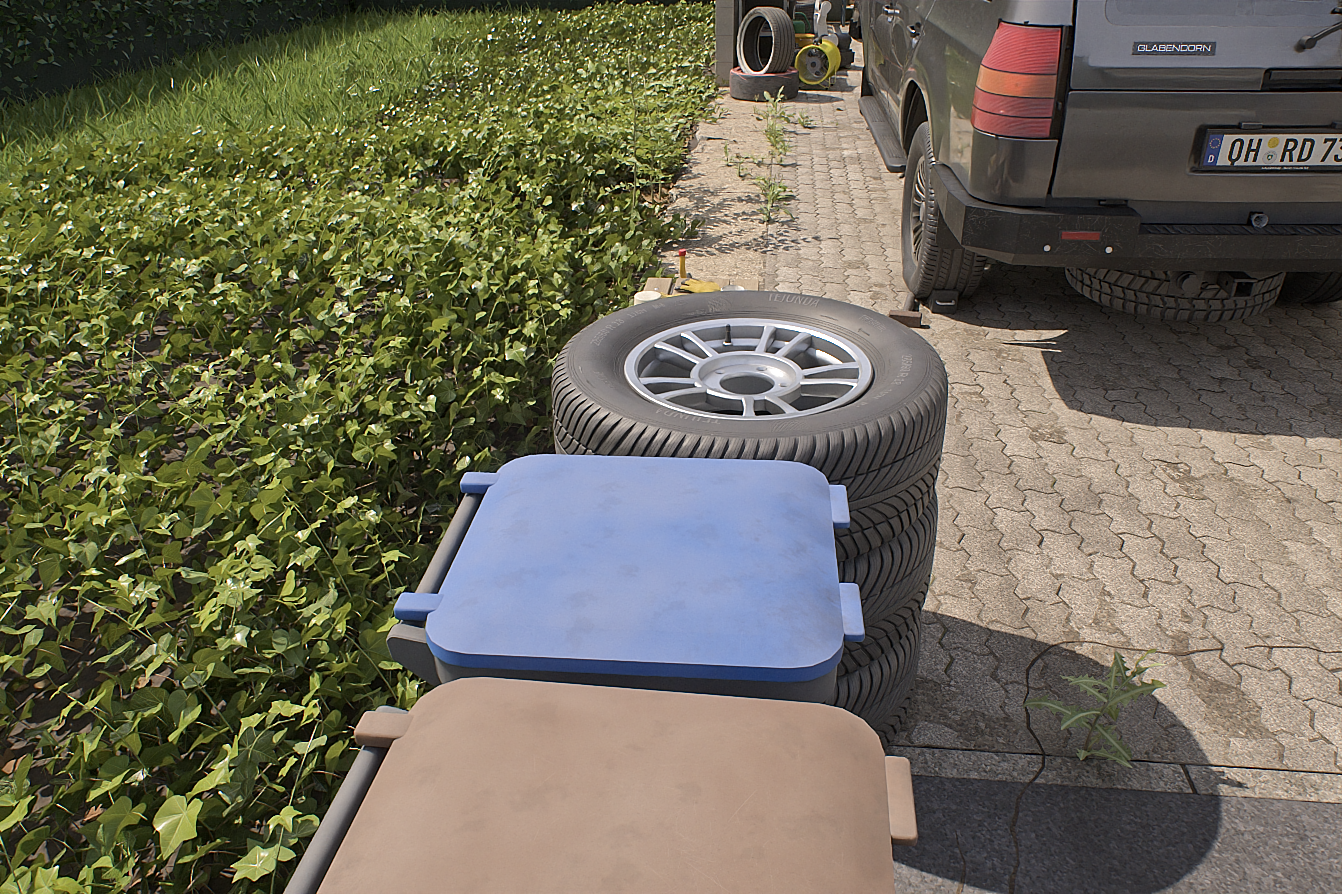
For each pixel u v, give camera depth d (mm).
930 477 1878
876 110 6114
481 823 892
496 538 1310
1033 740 2205
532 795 919
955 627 2550
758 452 1661
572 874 844
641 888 830
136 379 2966
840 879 848
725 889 828
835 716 1033
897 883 1893
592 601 1181
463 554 1309
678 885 832
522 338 3430
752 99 9215
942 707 2301
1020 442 3405
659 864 851
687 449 1678
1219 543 2857
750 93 9194
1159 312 3750
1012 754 2170
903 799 949
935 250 4246
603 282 4766
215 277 3709
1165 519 2974
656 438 1700
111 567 2426
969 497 3100
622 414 1756
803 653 1125
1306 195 3246
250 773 1700
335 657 1971
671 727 995
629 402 1784
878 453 1712
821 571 1253
